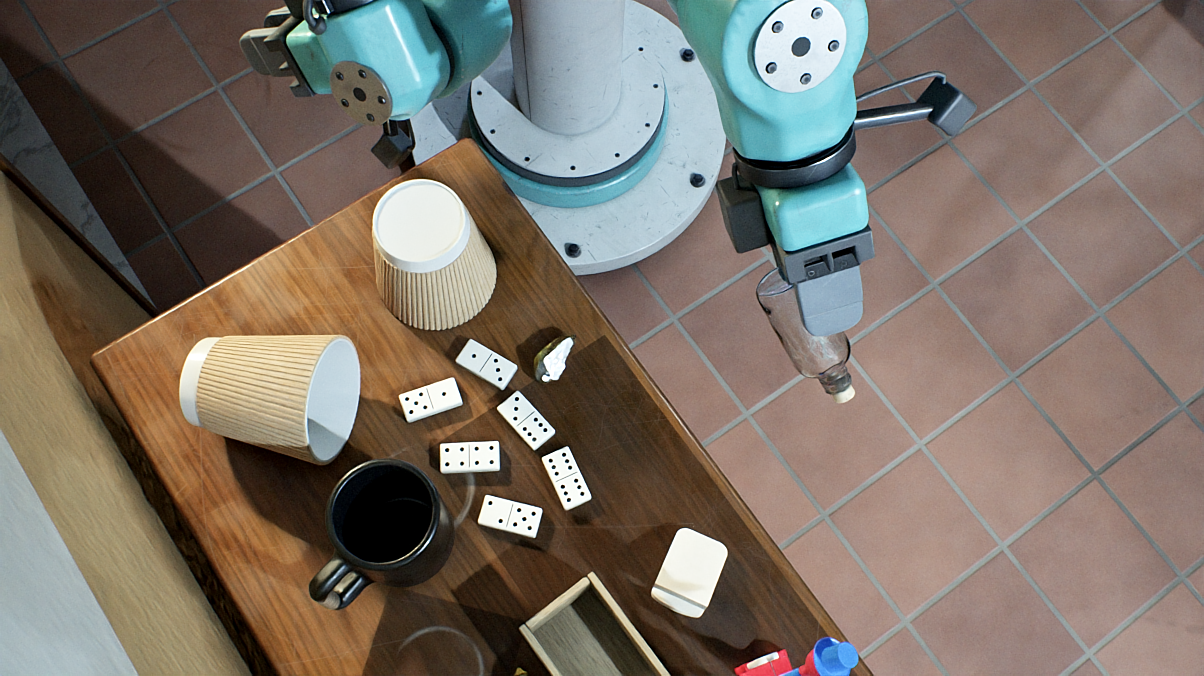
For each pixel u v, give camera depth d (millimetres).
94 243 1852
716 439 1795
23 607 552
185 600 849
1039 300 1904
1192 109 2045
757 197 649
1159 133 2024
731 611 901
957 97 655
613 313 1857
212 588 957
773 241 659
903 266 1912
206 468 917
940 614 1722
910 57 2051
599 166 1788
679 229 1884
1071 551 1765
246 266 979
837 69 586
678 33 1988
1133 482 1807
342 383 934
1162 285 1925
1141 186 1987
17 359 826
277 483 916
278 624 880
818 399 1826
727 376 1831
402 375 952
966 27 2079
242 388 853
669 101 1941
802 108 591
